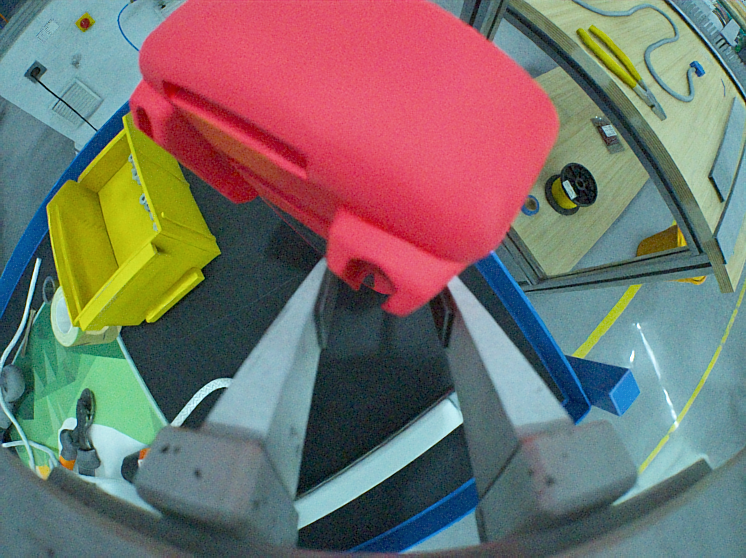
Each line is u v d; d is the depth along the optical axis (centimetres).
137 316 18.8
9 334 19.8
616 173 82.1
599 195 81.0
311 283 8.1
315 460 19.4
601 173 81.9
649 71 24.3
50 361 19.4
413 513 18.9
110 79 79.8
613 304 100.7
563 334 99.5
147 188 13.9
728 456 88.8
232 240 21.1
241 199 8.7
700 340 98.6
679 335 99.0
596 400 16.3
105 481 16.9
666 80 24.3
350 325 20.5
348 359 20.2
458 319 6.8
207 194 21.5
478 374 5.3
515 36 115.1
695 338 98.7
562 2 25.2
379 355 20.3
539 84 85.5
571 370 17.4
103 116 91.6
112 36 64.0
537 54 113.9
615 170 82.2
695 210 23.0
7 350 16.8
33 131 112.4
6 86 37.9
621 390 14.3
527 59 113.2
